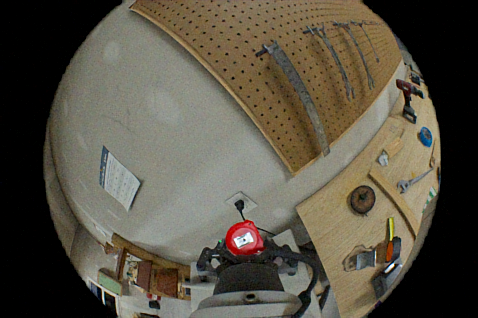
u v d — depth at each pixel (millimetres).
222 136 308
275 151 353
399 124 246
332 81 229
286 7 112
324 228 364
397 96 251
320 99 256
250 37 168
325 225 369
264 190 432
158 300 1108
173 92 231
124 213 428
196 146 312
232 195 423
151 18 83
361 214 283
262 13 129
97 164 265
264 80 225
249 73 214
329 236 328
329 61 197
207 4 100
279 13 127
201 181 373
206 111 270
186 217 465
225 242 206
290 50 188
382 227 180
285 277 276
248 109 262
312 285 52
